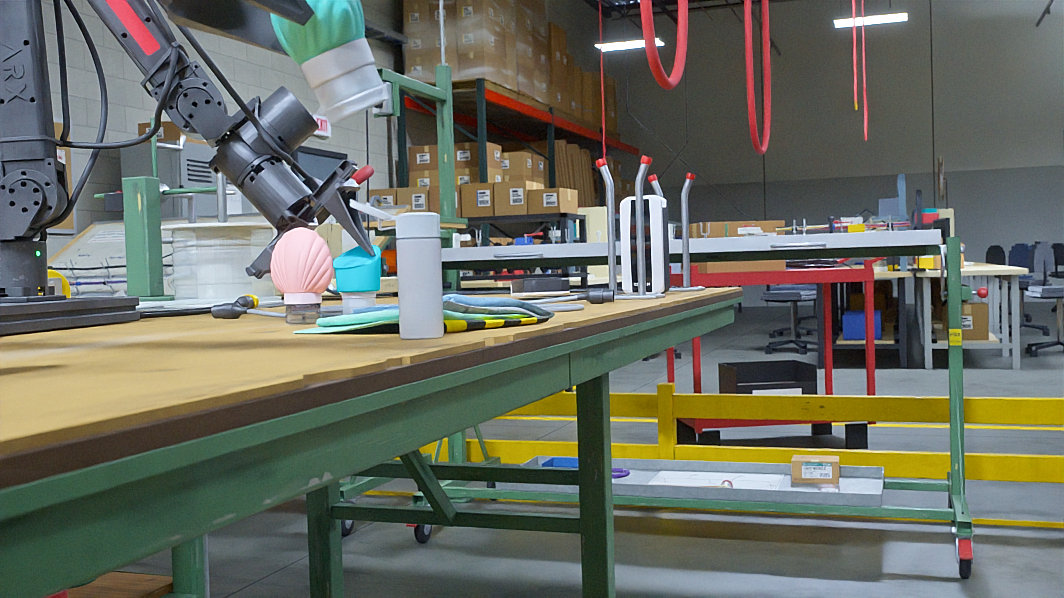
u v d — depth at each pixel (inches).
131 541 17.32
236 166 45.46
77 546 16.19
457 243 138.37
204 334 38.25
